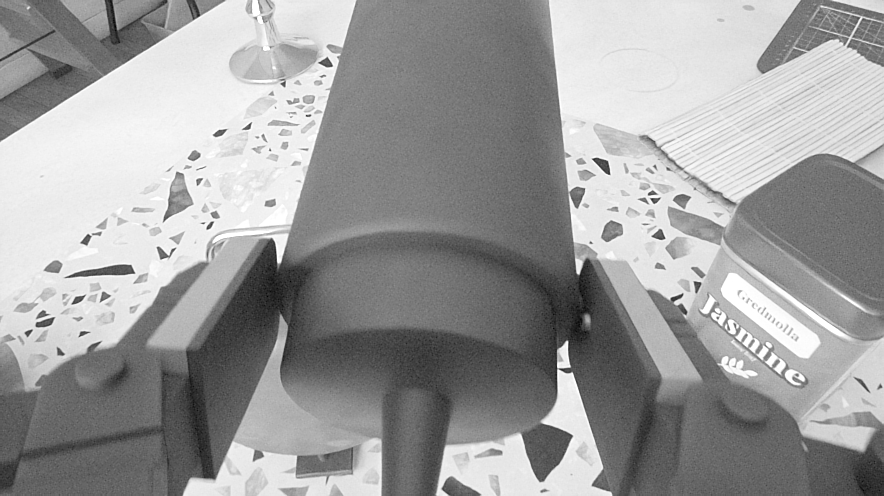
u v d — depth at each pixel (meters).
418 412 0.092
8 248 0.435
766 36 0.585
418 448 0.089
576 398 0.338
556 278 0.094
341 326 0.084
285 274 0.099
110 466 0.054
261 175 0.476
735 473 0.058
